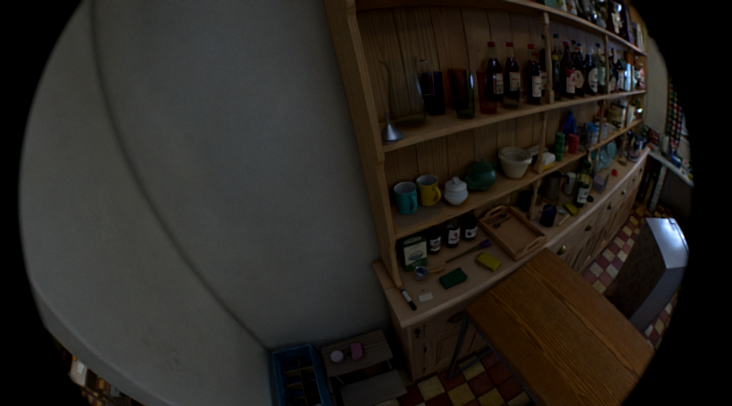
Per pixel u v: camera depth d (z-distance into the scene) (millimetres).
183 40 540
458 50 764
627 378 264
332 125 817
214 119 697
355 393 1217
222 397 666
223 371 782
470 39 750
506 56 812
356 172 922
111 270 443
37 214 195
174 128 663
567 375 443
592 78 768
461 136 939
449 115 772
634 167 1135
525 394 1015
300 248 1017
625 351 355
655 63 998
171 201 770
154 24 470
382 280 1059
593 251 1478
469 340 1262
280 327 1240
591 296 624
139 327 467
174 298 713
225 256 940
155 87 577
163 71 563
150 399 384
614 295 1109
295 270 1066
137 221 641
